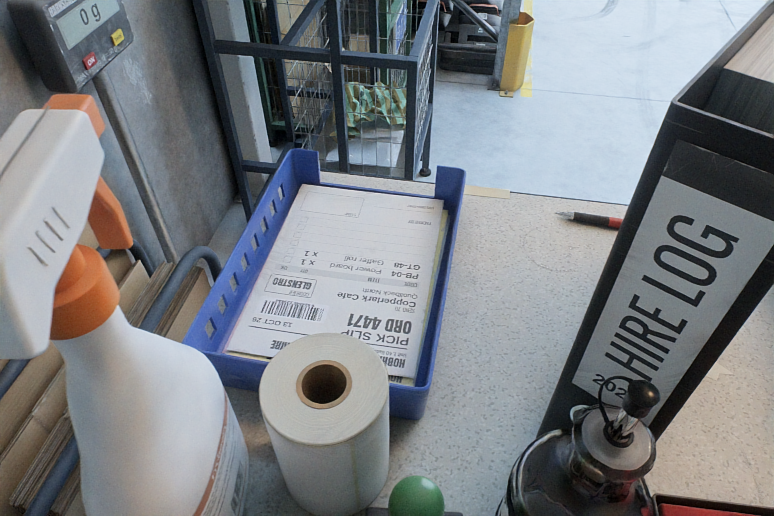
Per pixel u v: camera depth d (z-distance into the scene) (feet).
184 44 4.999
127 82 4.268
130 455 0.804
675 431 1.334
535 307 1.596
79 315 0.668
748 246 0.707
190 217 5.517
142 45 4.393
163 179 4.943
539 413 1.366
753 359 1.475
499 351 1.491
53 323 0.660
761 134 0.627
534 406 1.379
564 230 1.819
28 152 0.615
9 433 2.329
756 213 0.678
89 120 0.684
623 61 8.854
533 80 8.431
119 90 4.186
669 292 0.825
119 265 2.933
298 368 1.051
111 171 4.215
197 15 4.333
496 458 1.287
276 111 6.901
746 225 0.694
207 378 0.999
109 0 3.507
